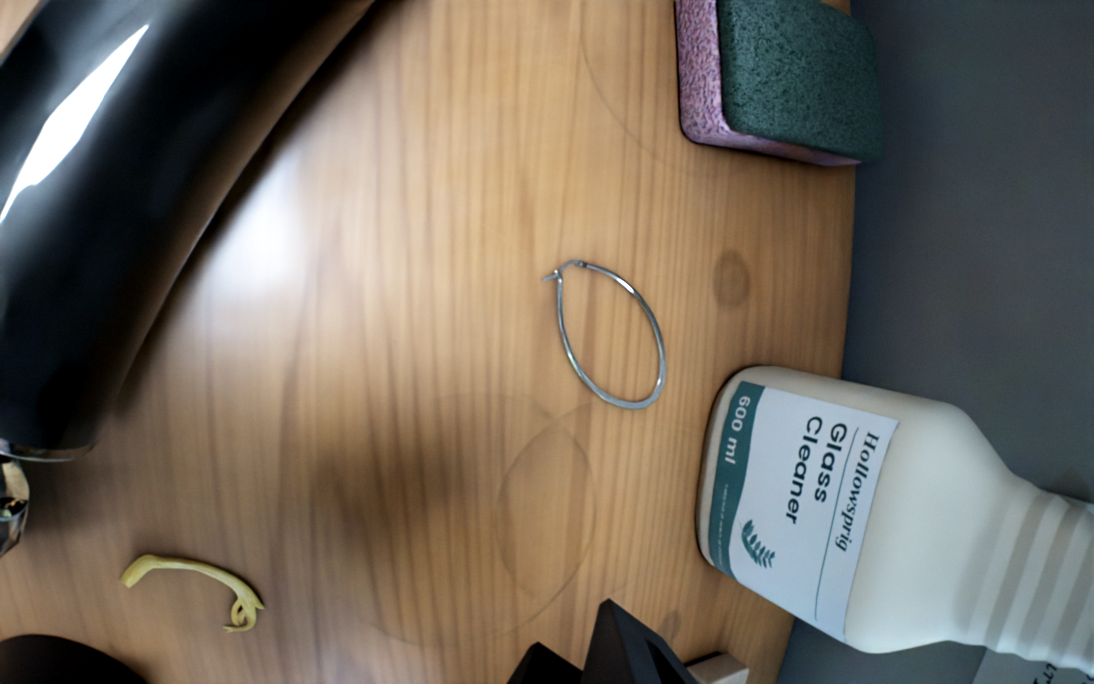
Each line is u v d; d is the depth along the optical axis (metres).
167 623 0.136
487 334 0.178
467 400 0.177
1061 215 0.178
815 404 0.184
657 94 0.197
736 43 0.172
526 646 0.200
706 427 0.227
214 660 0.144
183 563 0.135
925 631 0.140
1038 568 0.113
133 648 0.130
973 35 0.203
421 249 0.165
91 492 0.123
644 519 0.218
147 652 0.132
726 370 0.229
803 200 0.241
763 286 0.234
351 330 0.158
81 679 0.108
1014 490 0.129
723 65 0.177
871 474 0.156
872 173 0.266
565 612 0.206
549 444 0.193
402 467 0.170
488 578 0.188
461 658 0.187
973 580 0.129
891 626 0.146
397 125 0.156
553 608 0.203
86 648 0.120
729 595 0.251
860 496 0.158
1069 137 0.169
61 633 0.117
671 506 0.224
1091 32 0.149
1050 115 0.176
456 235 0.169
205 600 0.142
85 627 0.121
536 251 0.182
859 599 0.154
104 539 0.125
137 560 0.128
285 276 0.147
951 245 0.228
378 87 0.151
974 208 0.216
